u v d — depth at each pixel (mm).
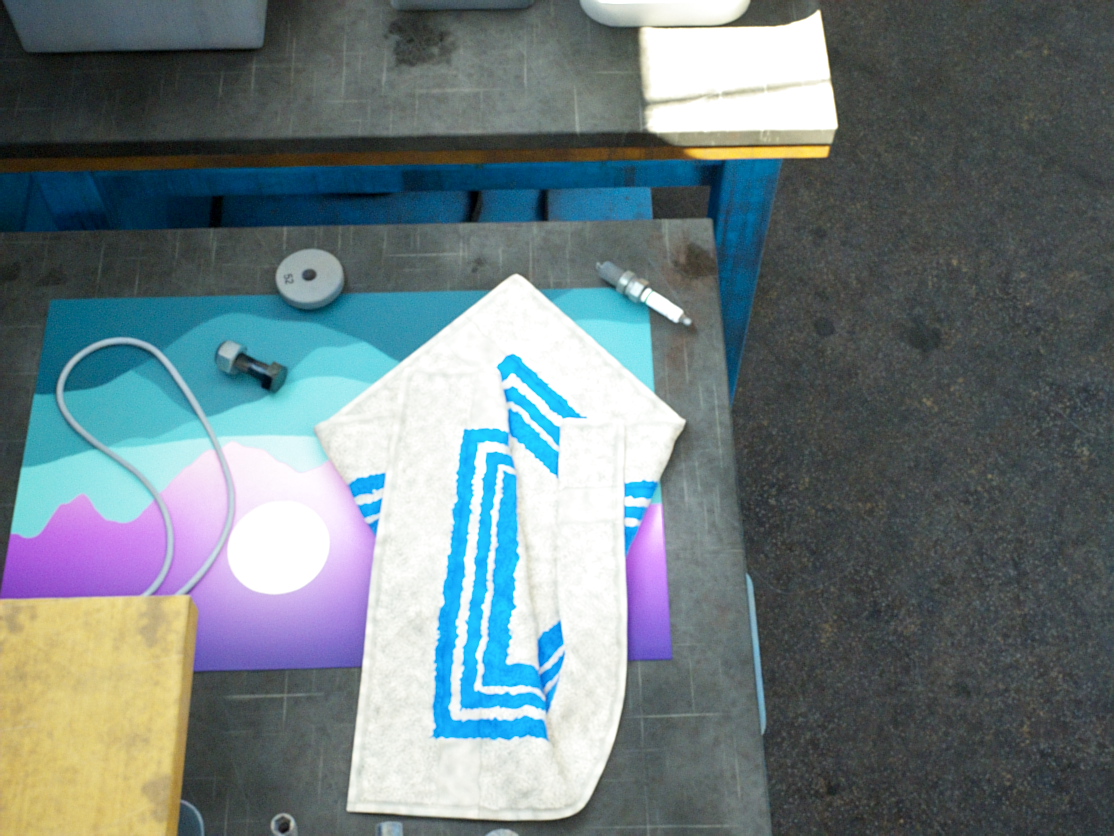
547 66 1220
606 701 999
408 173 1343
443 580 1032
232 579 1050
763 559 1988
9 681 638
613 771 985
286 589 1046
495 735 980
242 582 1048
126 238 1195
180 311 1160
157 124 1188
